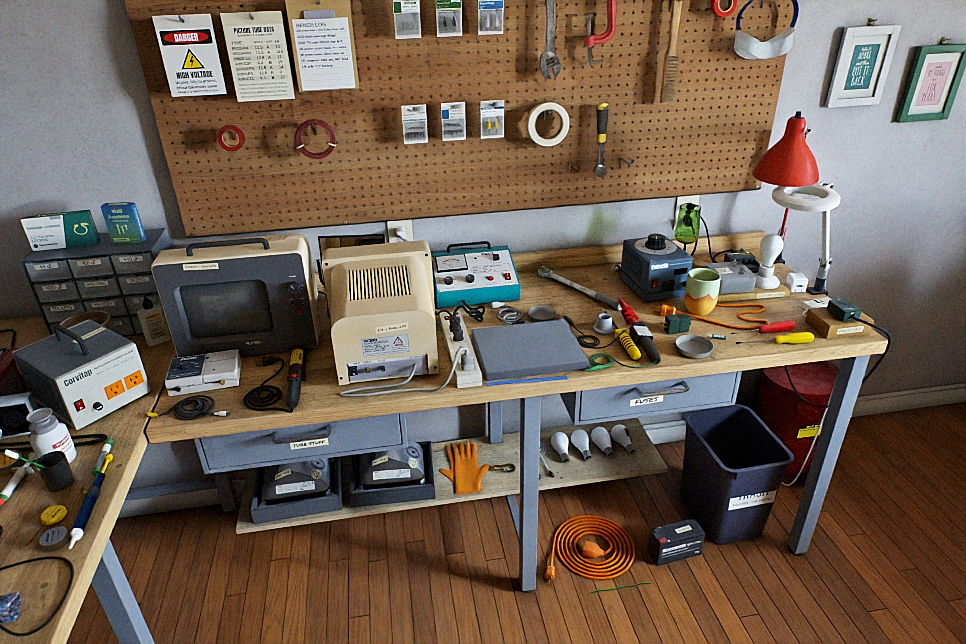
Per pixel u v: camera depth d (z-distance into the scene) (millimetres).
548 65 1678
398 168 1783
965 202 2187
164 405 1459
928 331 2444
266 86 1580
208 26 1501
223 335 1593
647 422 2428
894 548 2027
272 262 1505
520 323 1707
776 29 1773
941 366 2545
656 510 2184
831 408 1757
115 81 1590
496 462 2173
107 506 1197
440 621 1847
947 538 2055
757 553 2023
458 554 2047
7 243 1732
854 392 1703
